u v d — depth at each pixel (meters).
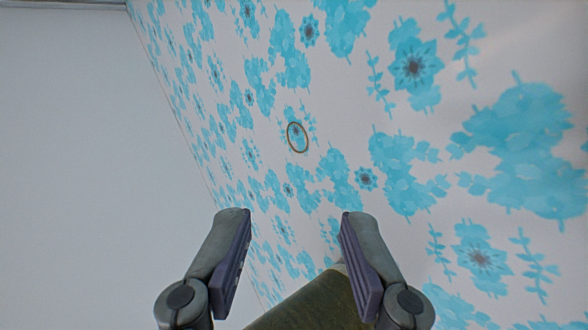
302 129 0.193
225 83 0.273
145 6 0.390
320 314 0.168
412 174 0.136
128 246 0.437
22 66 0.393
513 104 0.092
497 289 0.123
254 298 0.556
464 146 0.110
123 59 0.477
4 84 0.378
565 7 0.074
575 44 0.075
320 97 0.168
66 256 0.389
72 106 0.422
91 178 0.422
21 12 0.402
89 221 0.412
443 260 0.141
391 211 0.157
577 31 0.074
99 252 0.413
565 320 0.105
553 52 0.079
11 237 0.359
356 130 0.154
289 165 0.233
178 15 0.302
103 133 0.441
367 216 0.088
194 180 0.520
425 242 0.146
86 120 0.430
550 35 0.078
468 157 0.110
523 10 0.081
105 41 0.464
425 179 0.131
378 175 0.154
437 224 0.135
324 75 0.158
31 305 0.360
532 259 0.106
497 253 0.117
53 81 0.412
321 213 0.222
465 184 0.116
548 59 0.081
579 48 0.075
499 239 0.113
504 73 0.090
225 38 0.236
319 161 0.195
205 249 0.070
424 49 0.108
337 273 0.202
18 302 0.353
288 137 0.217
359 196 0.175
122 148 0.454
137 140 0.470
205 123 0.380
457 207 0.123
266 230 0.350
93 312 0.398
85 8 0.451
